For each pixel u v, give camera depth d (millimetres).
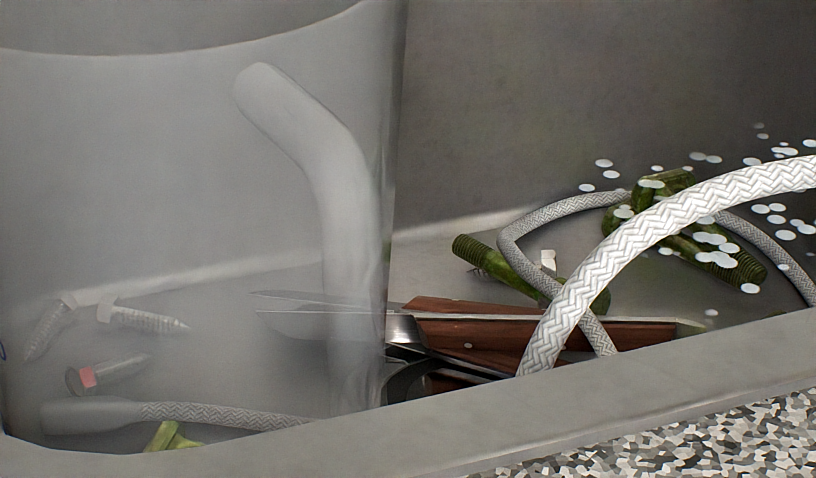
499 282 626
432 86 632
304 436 255
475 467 251
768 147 643
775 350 277
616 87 665
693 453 255
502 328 553
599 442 258
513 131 656
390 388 559
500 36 633
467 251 619
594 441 258
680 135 679
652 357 275
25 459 249
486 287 623
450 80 634
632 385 267
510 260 592
